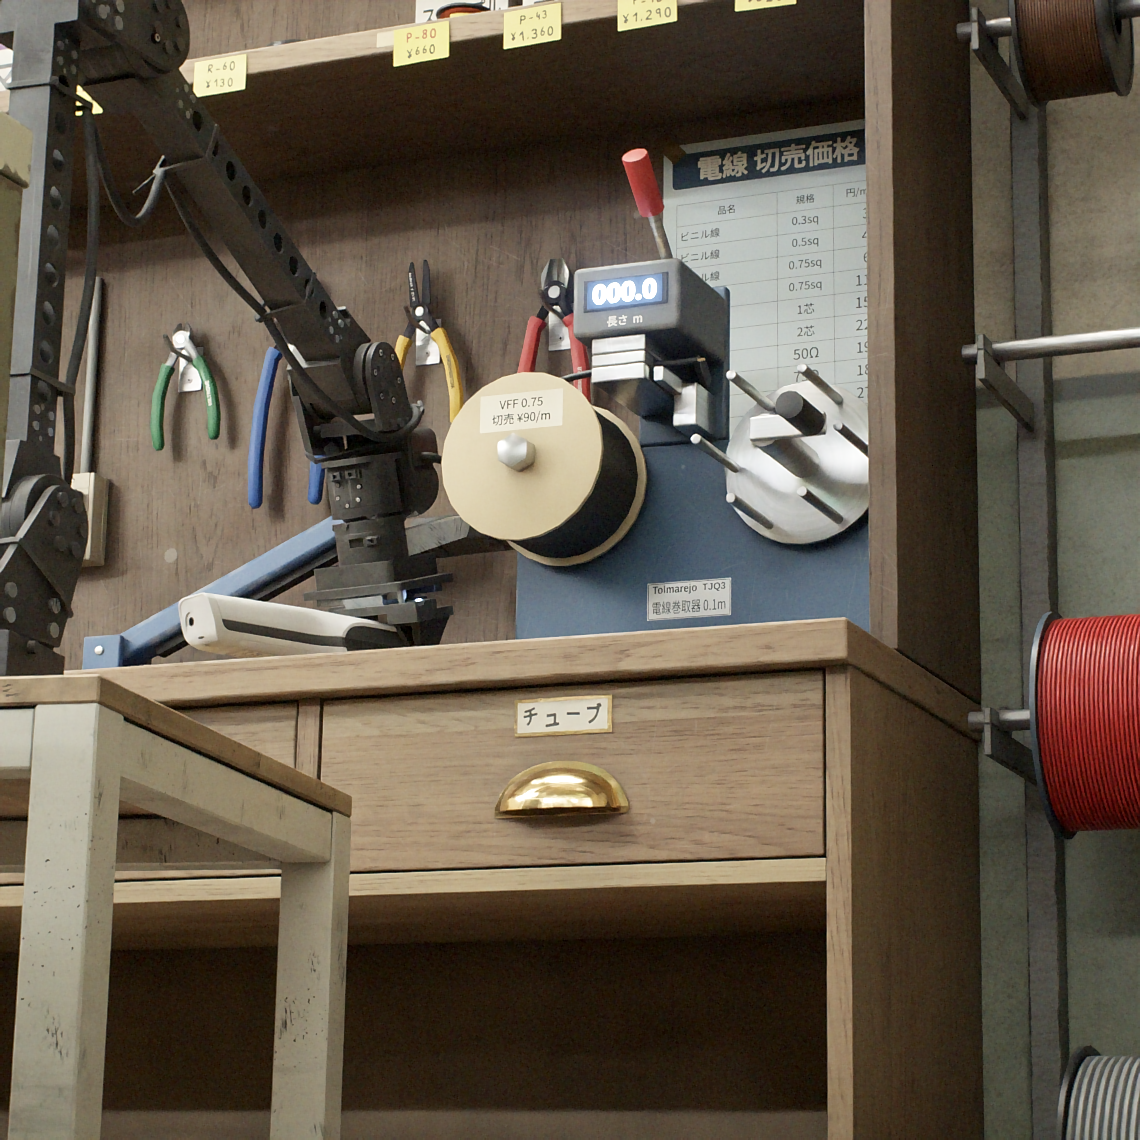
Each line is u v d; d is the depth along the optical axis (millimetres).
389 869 2062
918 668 2102
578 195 2513
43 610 1782
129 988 2508
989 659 2274
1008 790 2243
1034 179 2320
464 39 2319
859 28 2285
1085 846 2209
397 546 2272
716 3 2243
